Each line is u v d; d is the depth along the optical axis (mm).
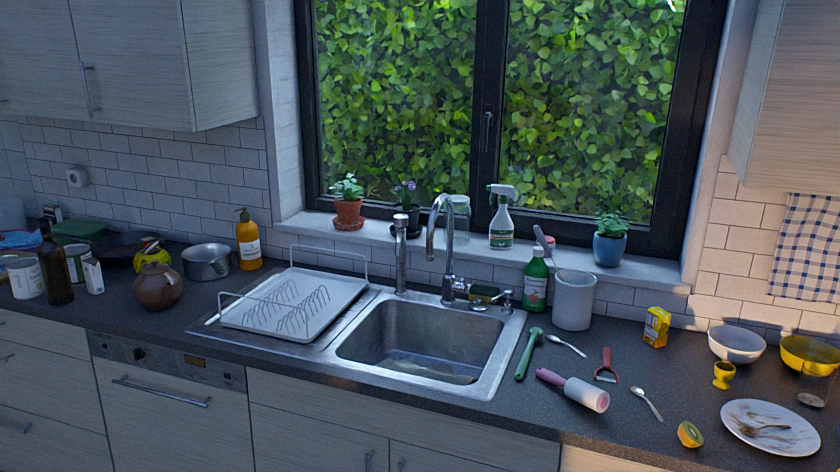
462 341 1960
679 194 1893
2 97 2043
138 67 1807
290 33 2142
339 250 2194
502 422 1447
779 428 1412
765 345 1640
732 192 1670
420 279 2115
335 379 1588
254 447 1832
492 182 2071
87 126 2419
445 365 1971
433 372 1853
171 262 2262
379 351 2009
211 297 1999
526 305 1934
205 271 2099
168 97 1805
